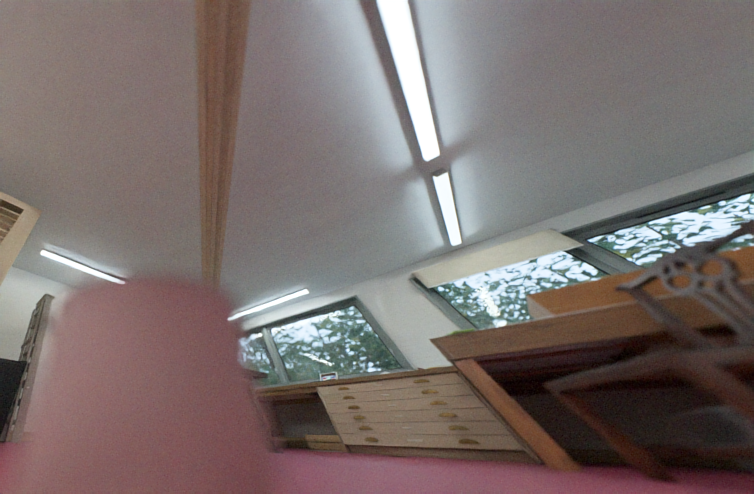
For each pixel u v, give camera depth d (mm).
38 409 255
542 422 2261
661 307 1010
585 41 1336
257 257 3080
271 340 4783
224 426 210
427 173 2073
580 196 2461
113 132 1718
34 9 1203
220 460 191
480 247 3064
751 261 987
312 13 1169
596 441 2047
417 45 1303
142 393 216
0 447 1517
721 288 858
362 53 1318
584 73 1475
